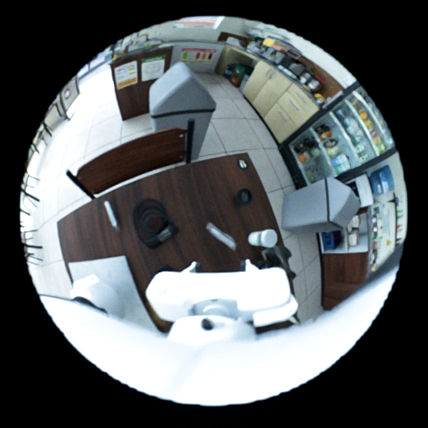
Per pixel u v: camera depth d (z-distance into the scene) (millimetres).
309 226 980
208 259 363
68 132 828
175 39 698
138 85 736
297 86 727
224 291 158
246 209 418
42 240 516
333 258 1143
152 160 409
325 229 934
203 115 671
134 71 530
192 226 369
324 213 786
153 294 140
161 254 335
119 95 722
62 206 762
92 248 278
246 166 448
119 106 865
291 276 354
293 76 732
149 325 263
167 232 325
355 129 437
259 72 1019
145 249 326
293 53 427
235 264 378
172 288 166
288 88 863
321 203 836
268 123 1443
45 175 630
